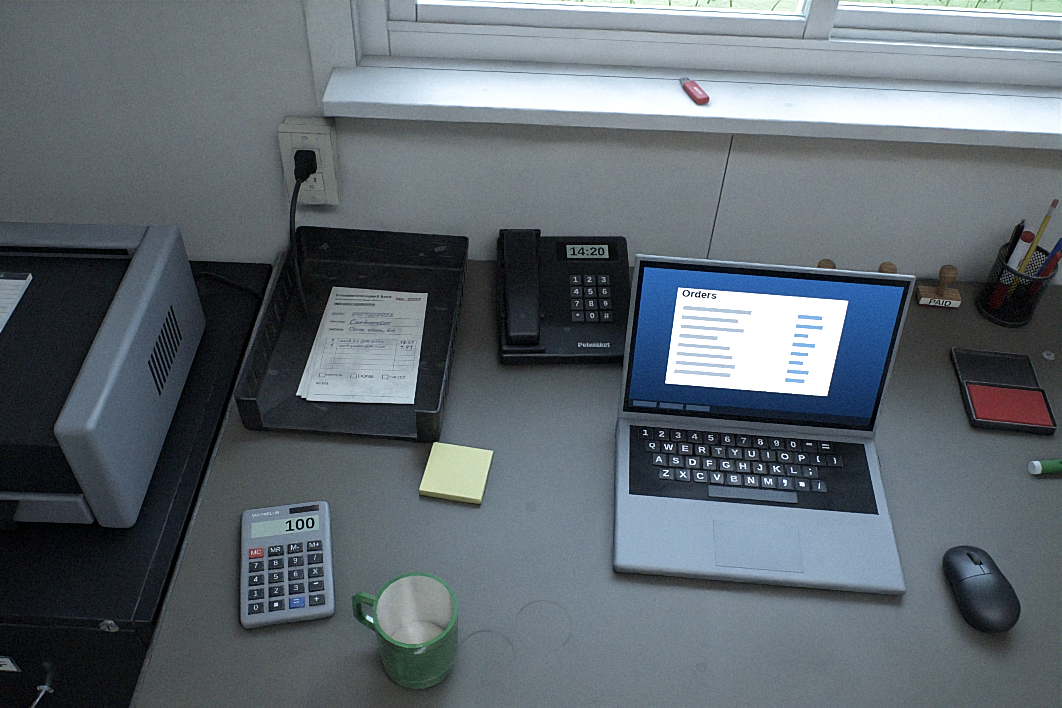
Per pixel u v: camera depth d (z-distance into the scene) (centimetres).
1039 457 123.3
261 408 124.5
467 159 135.8
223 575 107.6
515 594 107.1
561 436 123.4
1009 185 136.2
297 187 125.5
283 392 126.6
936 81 128.0
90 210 144.0
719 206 140.3
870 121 120.2
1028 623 106.3
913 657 103.1
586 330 133.0
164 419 122.6
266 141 134.6
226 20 121.9
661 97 122.6
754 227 142.8
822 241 144.3
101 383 105.8
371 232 141.5
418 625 103.4
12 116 132.7
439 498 115.9
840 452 120.8
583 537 112.7
